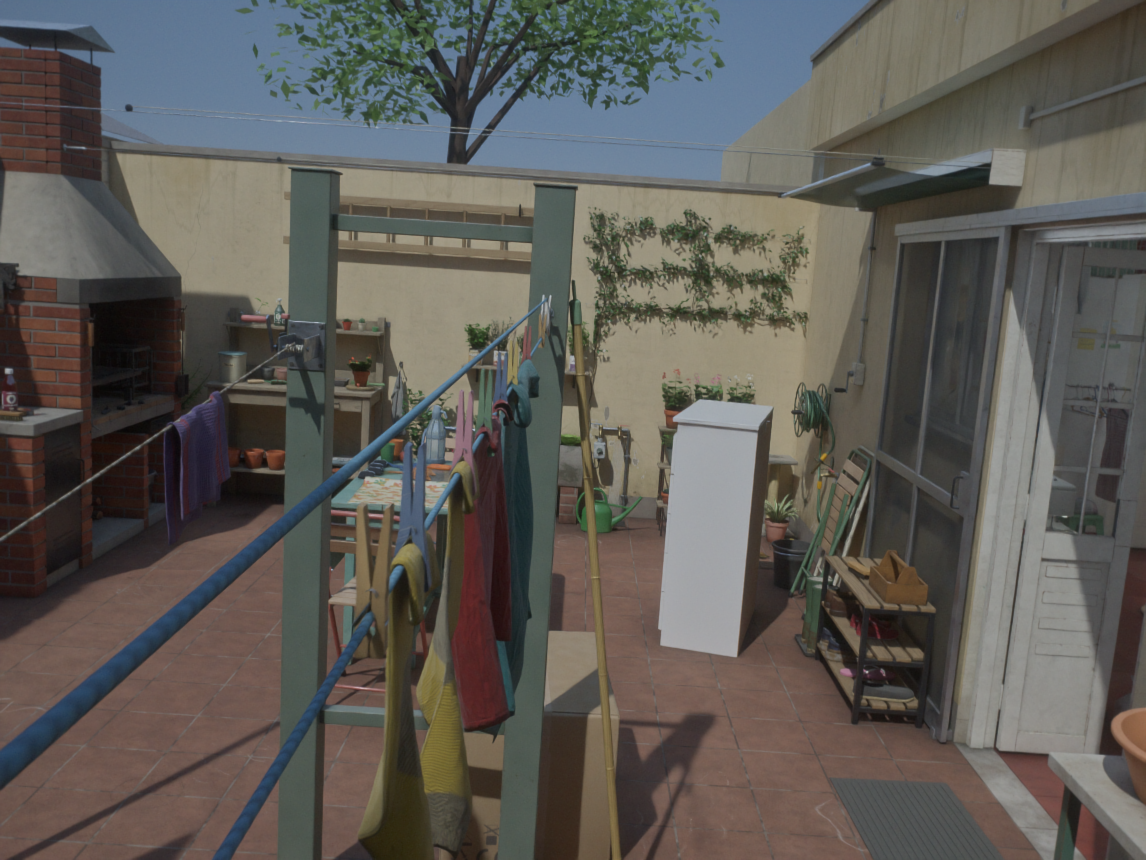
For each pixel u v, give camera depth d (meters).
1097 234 3.424
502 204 7.367
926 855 3.382
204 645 4.751
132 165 7.337
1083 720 4.158
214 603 5.309
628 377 7.557
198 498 1.909
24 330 5.510
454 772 0.823
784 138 8.918
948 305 4.478
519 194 7.356
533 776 2.808
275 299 7.480
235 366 7.154
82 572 5.657
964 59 4.280
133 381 6.522
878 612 4.283
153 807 3.376
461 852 3.100
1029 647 4.116
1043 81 3.798
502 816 2.827
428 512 4.490
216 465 2.000
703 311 7.445
